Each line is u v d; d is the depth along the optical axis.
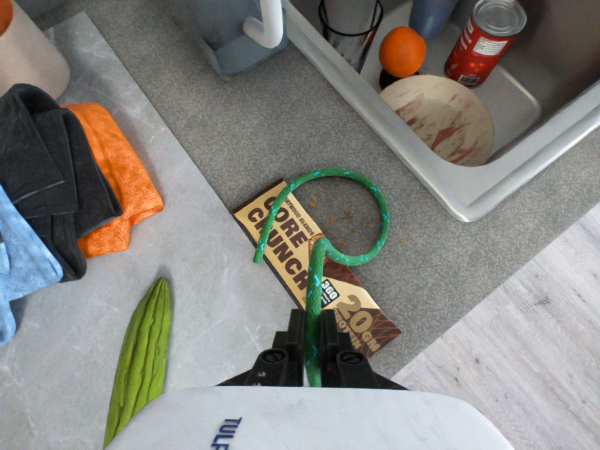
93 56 0.384
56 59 0.347
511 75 0.564
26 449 0.273
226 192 0.338
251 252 0.318
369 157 0.348
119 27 0.399
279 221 0.309
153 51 0.389
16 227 0.263
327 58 0.381
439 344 1.158
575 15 0.450
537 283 1.214
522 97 0.556
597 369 1.132
